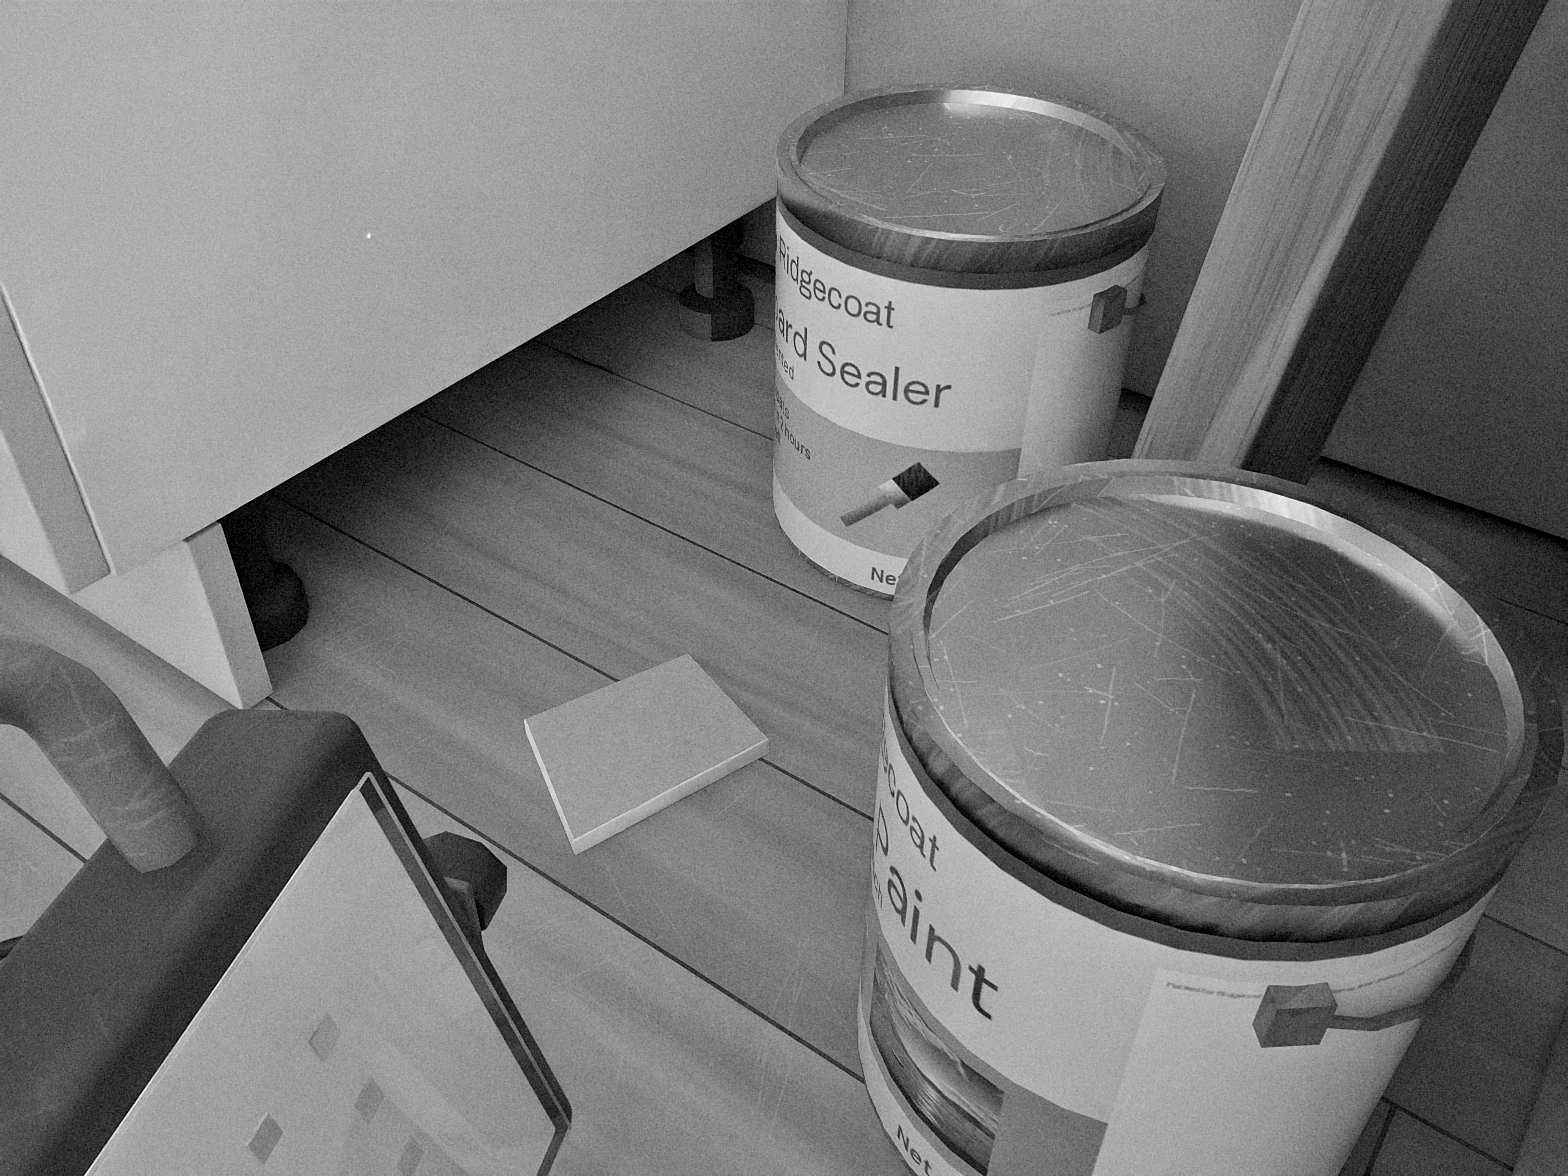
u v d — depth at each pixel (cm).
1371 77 39.0
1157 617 38.1
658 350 84.9
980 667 36.5
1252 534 41.0
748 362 84.0
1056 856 31.6
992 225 56.6
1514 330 65.8
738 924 52.6
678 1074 47.8
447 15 54.5
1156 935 31.6
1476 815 32.8
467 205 59.3
